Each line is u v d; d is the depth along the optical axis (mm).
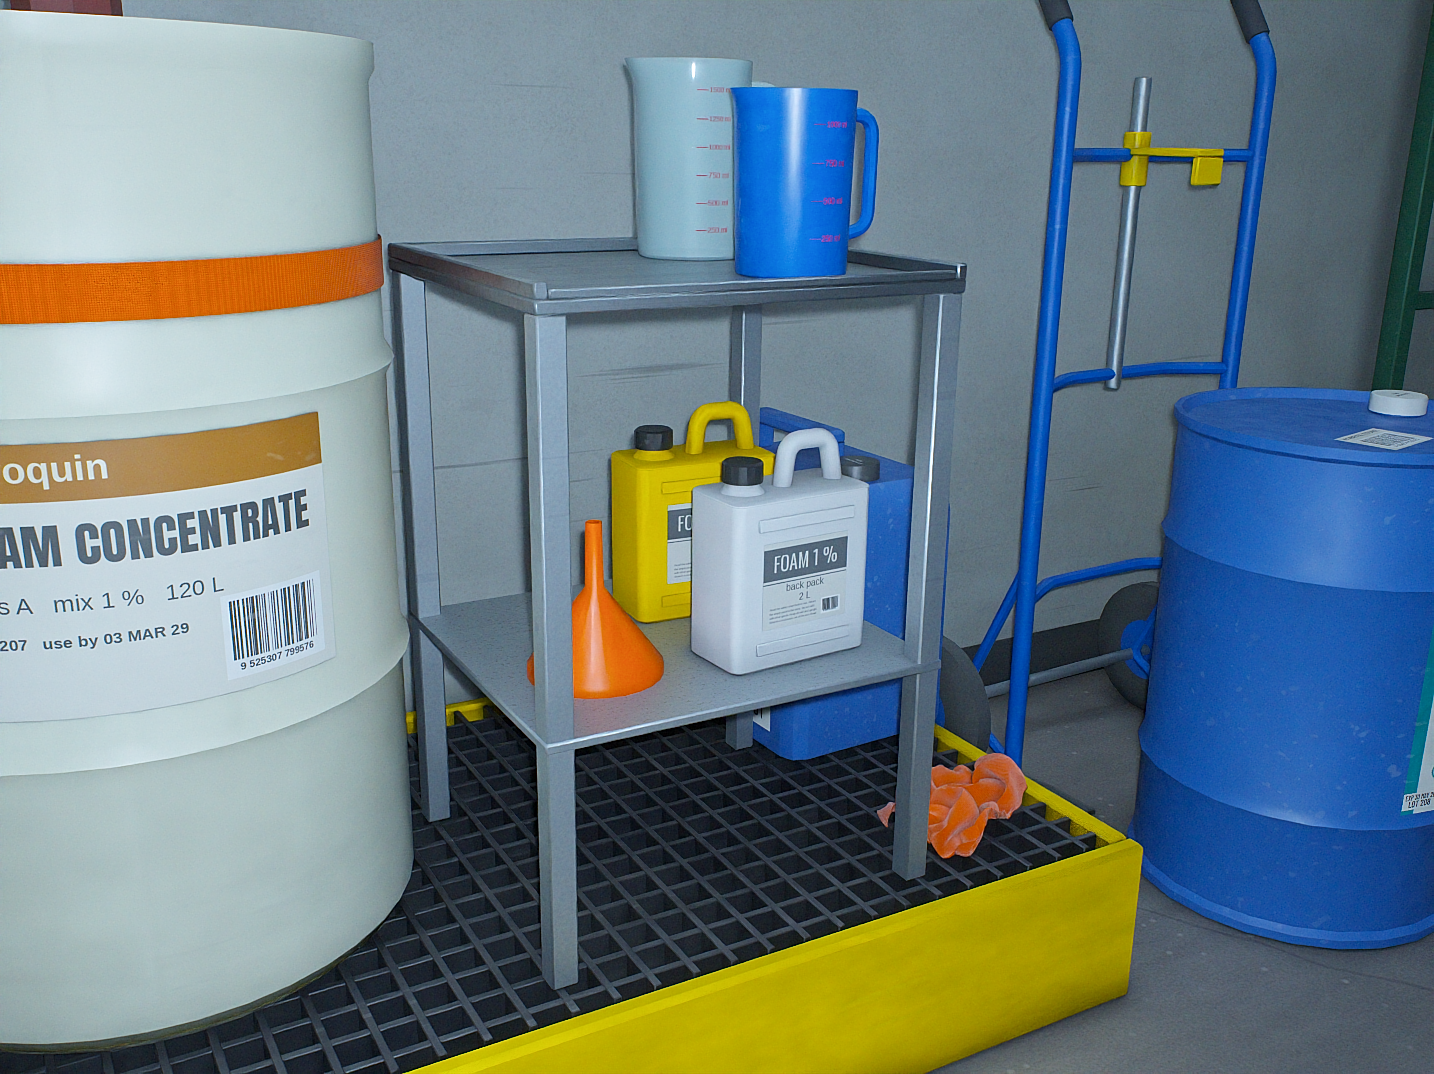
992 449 2217
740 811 1563
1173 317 2343
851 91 1184
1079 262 2205
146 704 1049
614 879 1405
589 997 1222
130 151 947
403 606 1780
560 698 1145
